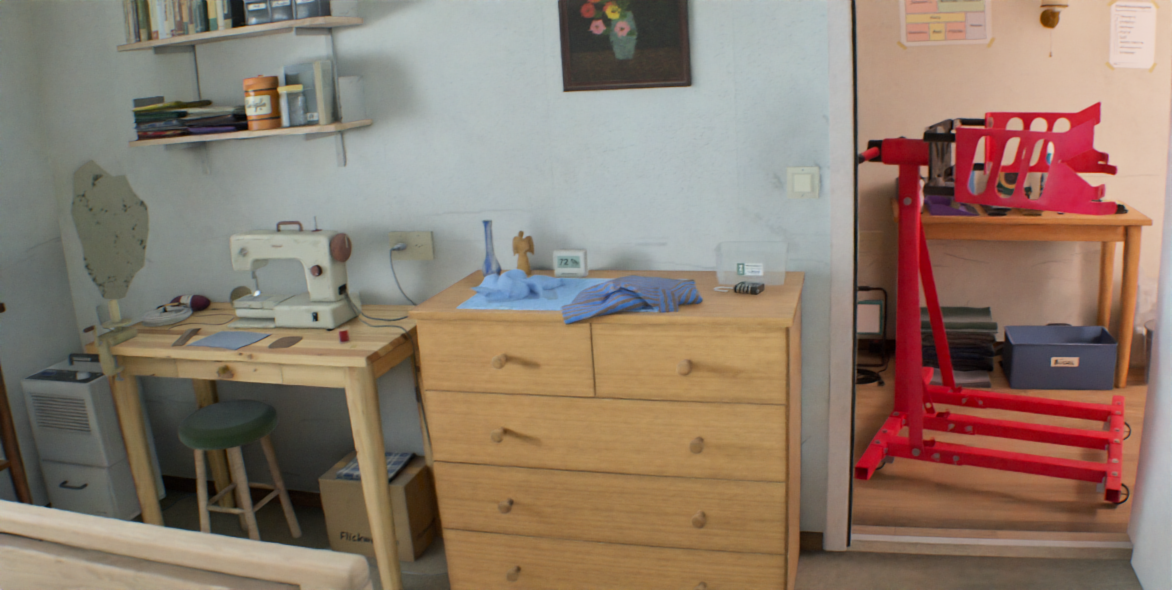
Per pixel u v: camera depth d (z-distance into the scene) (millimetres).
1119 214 3688
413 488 2768
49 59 2947
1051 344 3798
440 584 2644
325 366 2423
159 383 3188
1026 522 2784
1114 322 4205
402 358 2628
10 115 2874
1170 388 2215
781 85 2410
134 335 2603
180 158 2914
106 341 2508
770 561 2266
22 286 2959
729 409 2184
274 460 2849
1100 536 2654
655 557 2339
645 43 2457
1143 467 2531
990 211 3761
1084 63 3937
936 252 4331
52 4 2887
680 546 2313
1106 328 4130
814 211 2478
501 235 2711
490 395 2326
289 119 2669
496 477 2387
